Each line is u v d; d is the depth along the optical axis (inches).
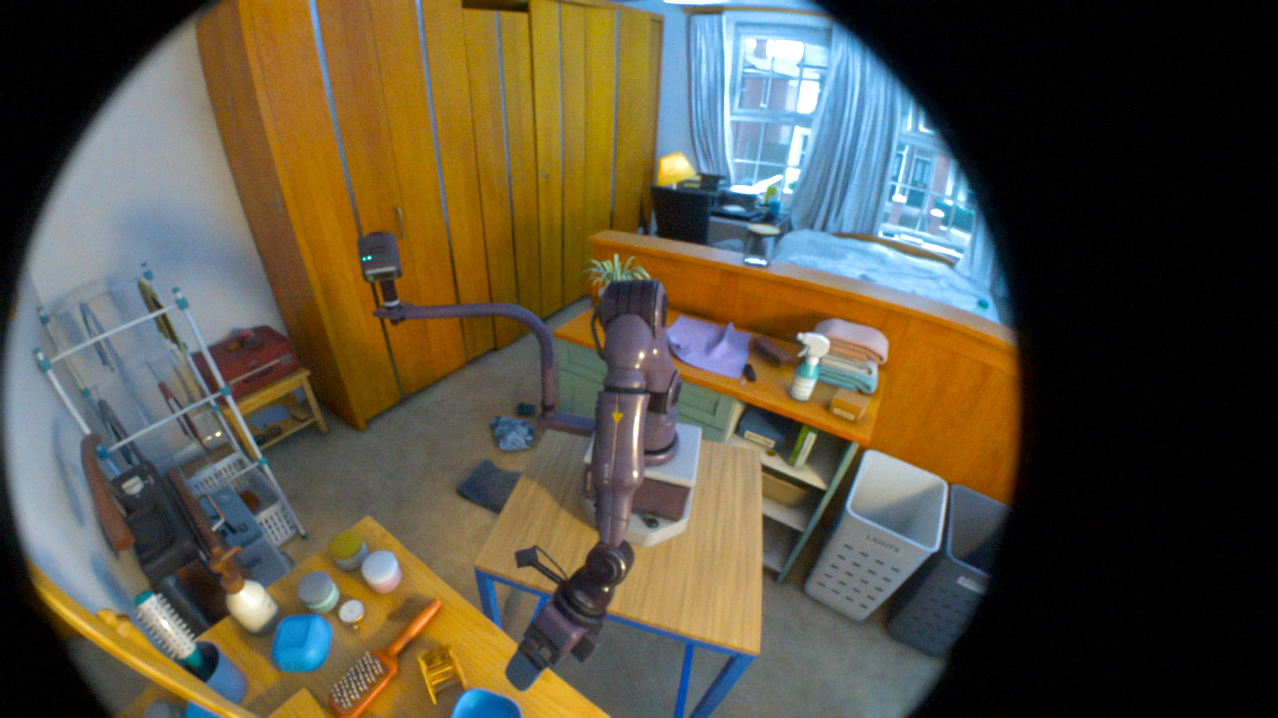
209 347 92.22
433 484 87.19
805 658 55.09
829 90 107.18
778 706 50.66
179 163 74.63
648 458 31.71
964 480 53.02
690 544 34.40
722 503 37.45
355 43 68.40
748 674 54.51
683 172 133.62
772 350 57.07
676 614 29.85
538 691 26.21
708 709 34.42
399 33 73.02
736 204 138.55
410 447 96.69
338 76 68.94
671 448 32.15
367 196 82.14
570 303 153.30
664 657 57.70
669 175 135.18
